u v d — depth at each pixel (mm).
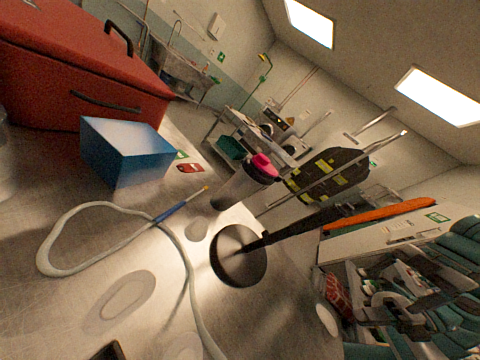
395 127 3011
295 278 410
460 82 1563
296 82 3794
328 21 2133
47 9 270
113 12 2065
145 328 184
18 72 208
